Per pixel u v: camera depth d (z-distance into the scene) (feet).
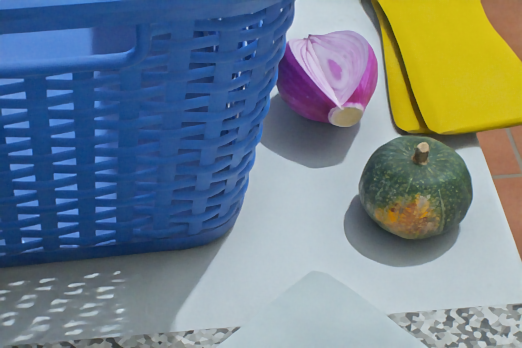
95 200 2.621
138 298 2.719
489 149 7.028
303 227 2.872
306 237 2.853
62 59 2.280
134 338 2.448
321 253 2.824
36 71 2.271
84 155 2.494
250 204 2.911
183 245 2.787
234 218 2.828
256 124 2.579
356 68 2.973
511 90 3.119
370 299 2.744
